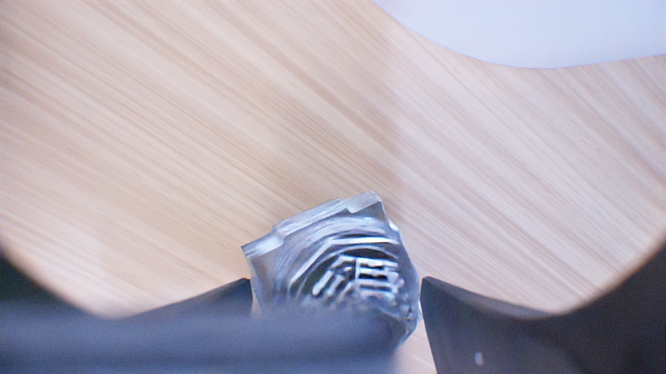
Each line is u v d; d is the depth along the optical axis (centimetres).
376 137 16.7
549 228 19.7
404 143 17.1
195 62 14.5
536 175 19.1
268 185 15.8
